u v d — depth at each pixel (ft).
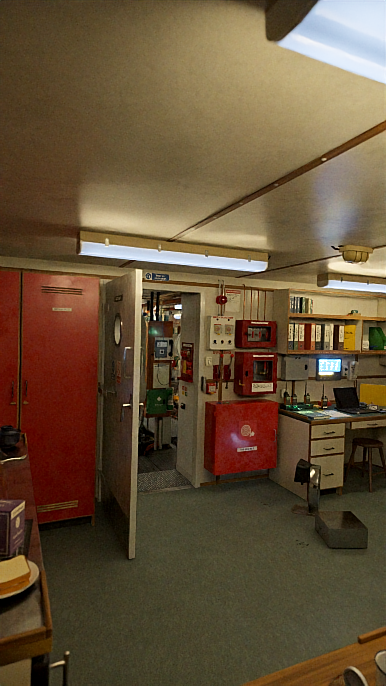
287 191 5.244
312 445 12.496
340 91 3.083
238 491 13.131
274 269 11.642
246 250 9.093
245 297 13.851
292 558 9.372
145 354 16.697
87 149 4.182
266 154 4.176
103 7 2.353
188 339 14.131
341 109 3.324
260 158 4.275
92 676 6.126
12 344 9.633
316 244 8.305
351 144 3.894
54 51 2.733
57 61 2.832
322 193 5.290
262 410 13.340
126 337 9.567
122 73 2.934
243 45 2.619
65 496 10.256
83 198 5.762
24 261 11.044
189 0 2.284
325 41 2.020
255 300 14.015
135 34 2.551
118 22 2.459
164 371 17.516
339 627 7.268
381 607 7.837
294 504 12.281
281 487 13.582
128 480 9.222
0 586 3.228
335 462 12.887
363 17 1.876
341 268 11.256
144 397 16.654
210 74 2.915
